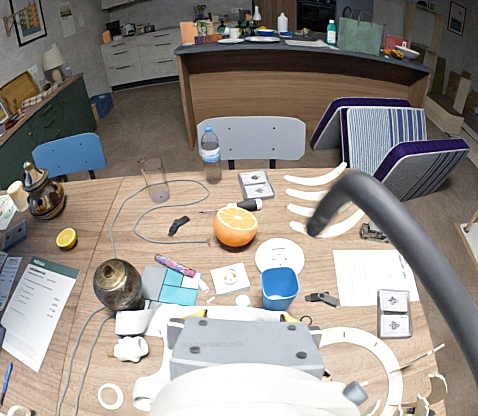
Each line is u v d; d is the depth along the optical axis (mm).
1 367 363
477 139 2497
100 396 362
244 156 1061
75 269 584
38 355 408
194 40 1692
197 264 593
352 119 1547
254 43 1666
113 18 3276
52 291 534
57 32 2081
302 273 561
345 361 410
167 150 2325
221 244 630
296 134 969
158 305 495
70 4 2132
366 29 1454
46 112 1764
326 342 439
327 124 1818
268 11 2937
